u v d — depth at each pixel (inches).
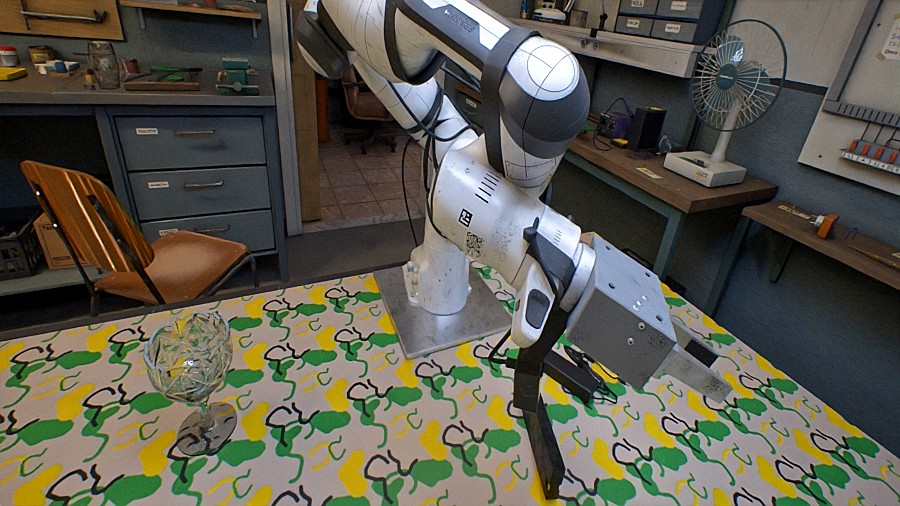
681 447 29.00
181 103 64.60
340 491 23.63
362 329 35.26
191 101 65.13
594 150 65.87
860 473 28.97
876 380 53.24
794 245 60.31
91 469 23.01
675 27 67.05
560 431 28.91
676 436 29.75
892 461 30.19
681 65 65.28
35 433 24.33
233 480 23.43
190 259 60.00
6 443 23.65
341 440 26.32
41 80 61.43
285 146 96.18
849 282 54.86
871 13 48.83
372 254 102.33
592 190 97.36
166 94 63.28
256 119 72.36
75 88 60.00
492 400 30.49
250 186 76.16
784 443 30.39
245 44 85.12
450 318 37.15
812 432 31.61
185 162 69.65
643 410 31.43
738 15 64.44
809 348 59.76
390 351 33.46
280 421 26.94
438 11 16.42
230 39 83.56
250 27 84.42
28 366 28.16
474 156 17.89
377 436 26.87
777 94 50.67
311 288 39.20
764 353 65.48
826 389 58.32
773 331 63.97
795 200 59.68
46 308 73.73
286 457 24.94
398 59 18.79
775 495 26.73
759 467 28.38
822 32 55.06
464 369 32.78
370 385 30.31
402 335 34.51
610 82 89.33
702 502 25.72
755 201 62.32
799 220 54.51
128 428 25.28
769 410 33.01
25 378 27.35
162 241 62.82
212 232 76.03
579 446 28.07
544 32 95.62
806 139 57.79
